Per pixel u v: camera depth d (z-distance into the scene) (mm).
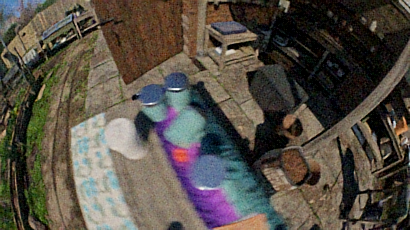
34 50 1732
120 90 1696
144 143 511
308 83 2036
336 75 1567
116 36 1188
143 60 1722
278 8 1978
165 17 1547
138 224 332
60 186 797
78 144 478
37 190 584
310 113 1636
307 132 1448
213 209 396
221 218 375
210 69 2011
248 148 1329
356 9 852
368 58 1052
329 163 1171
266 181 951
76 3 3143
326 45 1480
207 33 1842
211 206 403
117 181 421
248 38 1705
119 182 420
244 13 1922
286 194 1019
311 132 1449
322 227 688
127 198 388
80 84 1730
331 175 1069
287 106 1200
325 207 838
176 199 416
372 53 875
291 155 833
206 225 358
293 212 889
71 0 2892
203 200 416
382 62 746
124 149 391
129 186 418
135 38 1408
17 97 1197
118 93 1661
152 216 362
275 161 864
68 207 687
